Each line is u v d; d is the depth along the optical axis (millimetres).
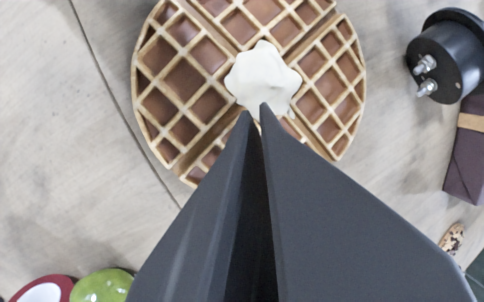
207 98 134
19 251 140
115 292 133
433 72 135
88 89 127
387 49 161
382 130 179
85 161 138
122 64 129
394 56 164
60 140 130
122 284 142
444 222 249
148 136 128
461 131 197
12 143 121
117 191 148
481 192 165
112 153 141
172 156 138
